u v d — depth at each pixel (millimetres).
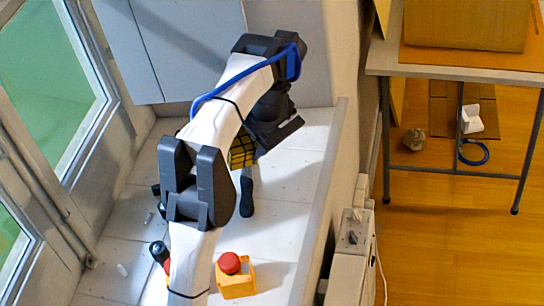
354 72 1605
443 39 1620
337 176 1453
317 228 1134
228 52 1099
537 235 1974
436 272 1944
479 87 2503
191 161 802
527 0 1444
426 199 2154
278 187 1214
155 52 1104
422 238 2043
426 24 1594
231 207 813
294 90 1326
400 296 1904
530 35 1636
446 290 1892
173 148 756
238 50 864
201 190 761
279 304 1032
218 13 1029
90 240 1153
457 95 2487
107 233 1191
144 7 1022
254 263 1098
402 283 1936
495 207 2083
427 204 2138
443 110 2437
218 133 769
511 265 1913
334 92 1330
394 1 1836
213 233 805
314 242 1113
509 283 1868
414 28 1615
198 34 1067
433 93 2515
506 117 2374
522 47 1567
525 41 1619
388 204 2164
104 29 1062
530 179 2143
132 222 1203
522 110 2389
